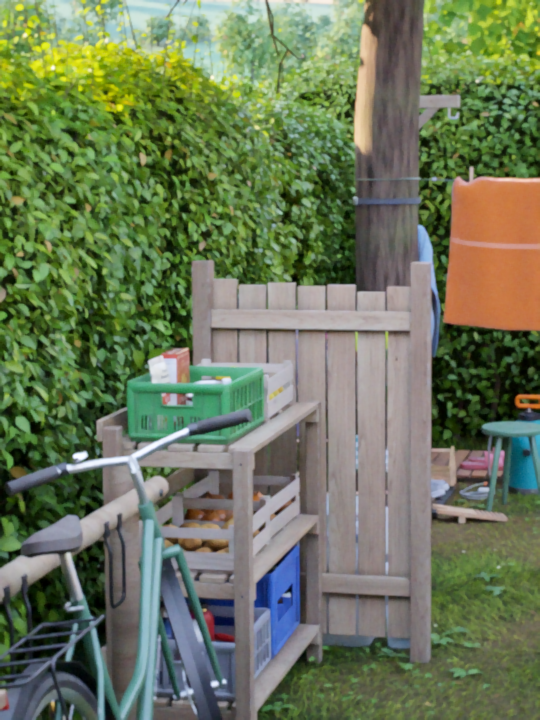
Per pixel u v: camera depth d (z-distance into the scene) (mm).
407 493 5802
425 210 9855
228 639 5334
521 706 5338
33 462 5021
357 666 5719
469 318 7623
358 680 5617
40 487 5060
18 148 4964
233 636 5343
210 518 5421
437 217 9991
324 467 5857
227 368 5294
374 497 5830
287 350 5839
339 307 5781
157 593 4171
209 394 4915
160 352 6162
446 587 6818
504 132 9830
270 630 5403
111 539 4727
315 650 5830
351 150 9463
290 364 5680
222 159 7135
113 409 6060
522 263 7541
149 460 4942
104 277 5562
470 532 7785
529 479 8582
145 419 5114
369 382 5788
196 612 4358
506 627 6244
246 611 4881
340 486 5852
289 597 5685
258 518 5191
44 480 4166
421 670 5740
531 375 9900
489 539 7643
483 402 10173
